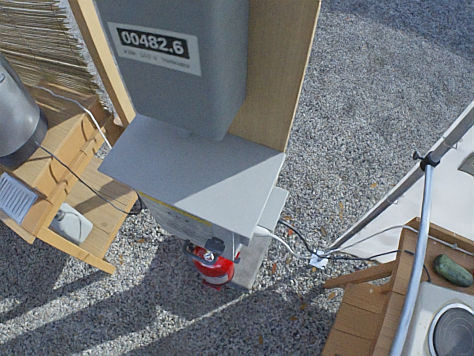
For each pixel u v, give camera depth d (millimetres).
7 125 644
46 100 905
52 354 1217
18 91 653
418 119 1929
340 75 2126
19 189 853
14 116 654
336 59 2216
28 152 758
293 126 1883
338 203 1630
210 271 944
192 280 1447
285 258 1484
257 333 1313
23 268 1423
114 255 1488
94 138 947
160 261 1476
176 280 1429
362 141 1835
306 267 1461
